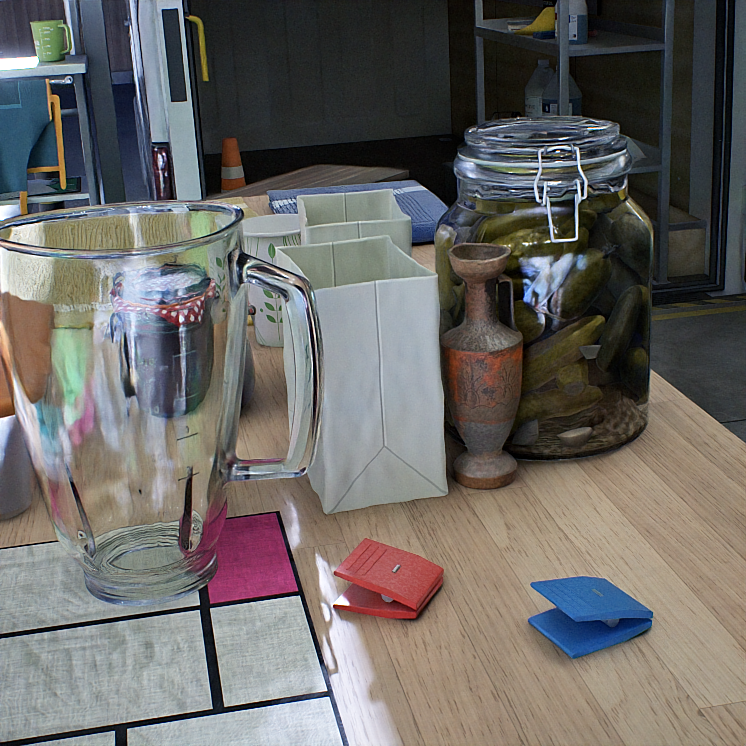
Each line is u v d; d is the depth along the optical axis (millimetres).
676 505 797
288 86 7482
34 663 658
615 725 583
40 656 664
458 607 692
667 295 4232
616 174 834
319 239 935
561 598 649
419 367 799
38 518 828
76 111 5249
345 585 722
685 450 878
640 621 656
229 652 658
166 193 3797
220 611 698
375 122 7653
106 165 5248
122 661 655
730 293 4297
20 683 640
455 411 824
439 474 825
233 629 679
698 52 4302
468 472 835
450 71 7622
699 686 609
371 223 938
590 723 586
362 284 773
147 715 608
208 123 7469
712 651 637
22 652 669
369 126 7653
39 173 5552
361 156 7158
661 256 4316
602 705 598
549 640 655
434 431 815
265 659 649
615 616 642
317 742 580
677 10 4429
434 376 803
